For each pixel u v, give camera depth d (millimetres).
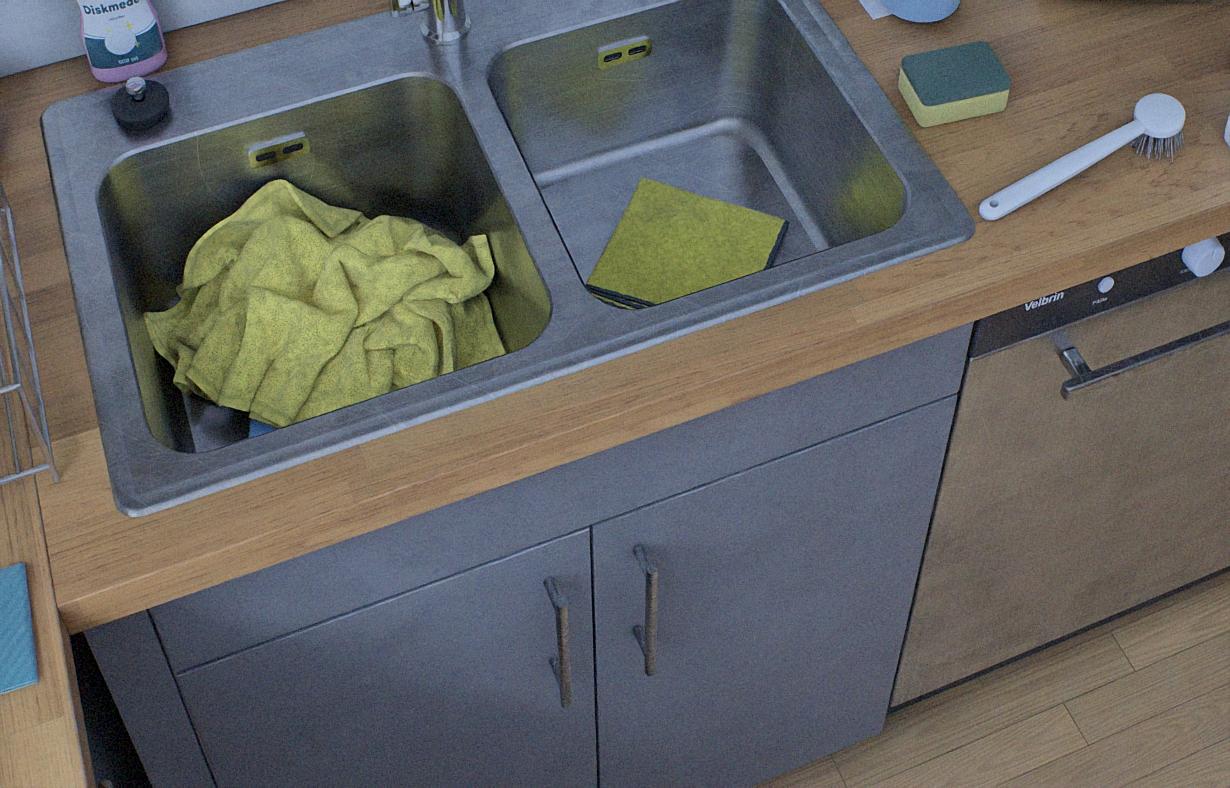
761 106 1723
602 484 1422
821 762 2108
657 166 1717
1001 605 1922
